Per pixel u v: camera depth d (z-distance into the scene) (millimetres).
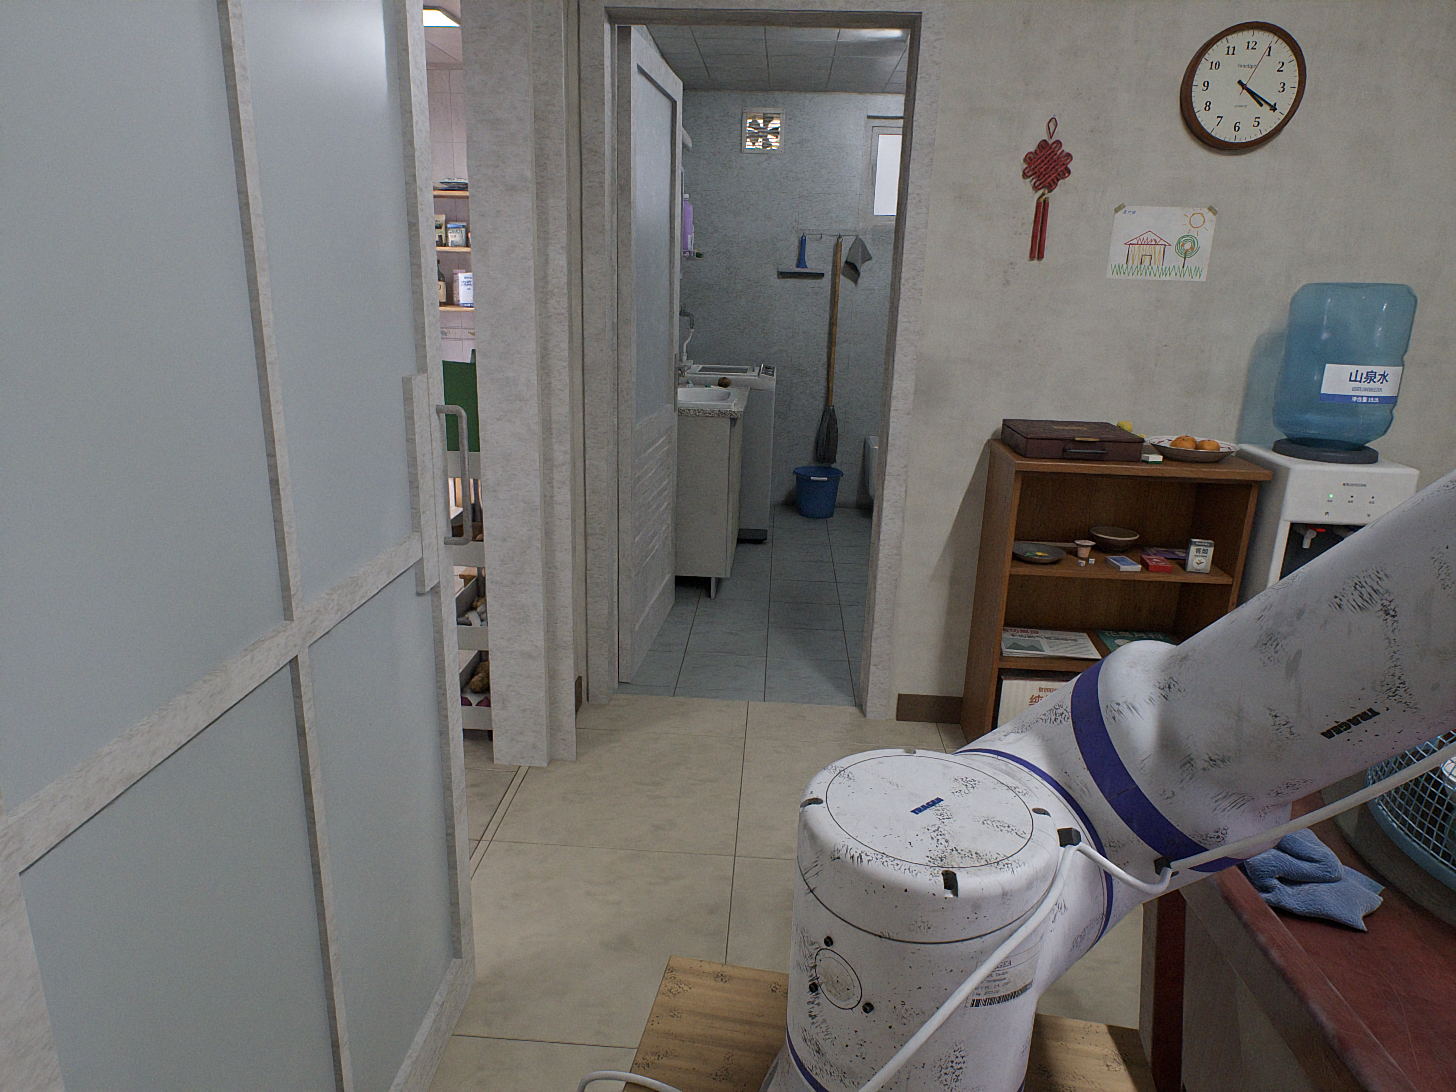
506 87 2164
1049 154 2509
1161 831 597
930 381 2704
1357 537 536
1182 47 2427
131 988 854
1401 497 2305
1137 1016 1821
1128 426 2605
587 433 2801
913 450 2763
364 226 1253
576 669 3005
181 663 905
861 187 5178
